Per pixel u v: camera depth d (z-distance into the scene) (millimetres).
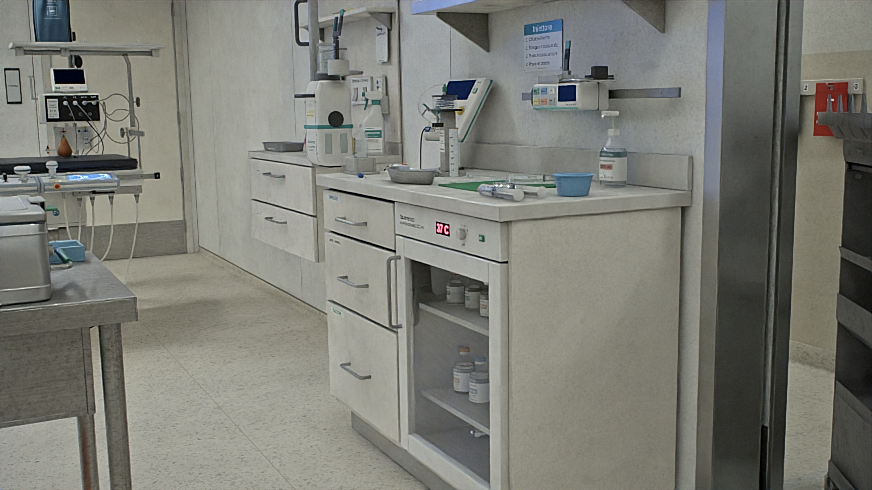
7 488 2800
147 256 7136
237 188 6162
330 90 3333
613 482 2363
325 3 4439
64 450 3105
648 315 2347
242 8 5714
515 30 3020
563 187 2254
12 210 1297
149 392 3724
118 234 7006
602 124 2659
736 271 2325
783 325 2405
